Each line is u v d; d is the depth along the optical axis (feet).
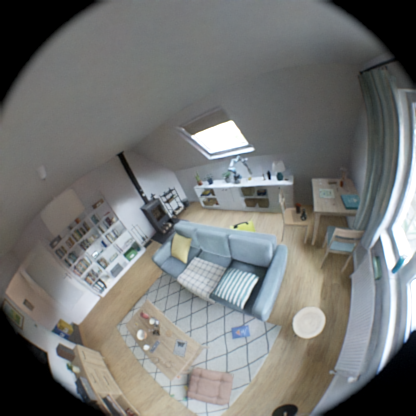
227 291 4.125
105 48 0.492
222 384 1.885
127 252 9.723
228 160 9.954
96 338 3.844
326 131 4.558
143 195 10.537
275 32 0.878
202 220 11.645
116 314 5.644
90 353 2.156
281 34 0.907
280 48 1.435
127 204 10.332
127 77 1.367
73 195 2.372
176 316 5.190
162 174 13.084
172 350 2.827
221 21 0.674
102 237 8.437
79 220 6.585
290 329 3.246
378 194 1.757
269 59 2.047
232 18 0.613
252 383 1.825
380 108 0.863
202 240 6.147
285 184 7.422
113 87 1.408
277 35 0.961
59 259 4.859
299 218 5.975
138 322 3.961
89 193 7.639
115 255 8.721
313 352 2.011
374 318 0.888
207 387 1.812
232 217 10.535
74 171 4.470
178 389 1.854
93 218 7.322
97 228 8.084
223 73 2.724
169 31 0.702
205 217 11.873
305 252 5.775
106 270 8.336
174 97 3.523
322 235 6.021
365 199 2.461
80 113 1.406
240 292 3.927
